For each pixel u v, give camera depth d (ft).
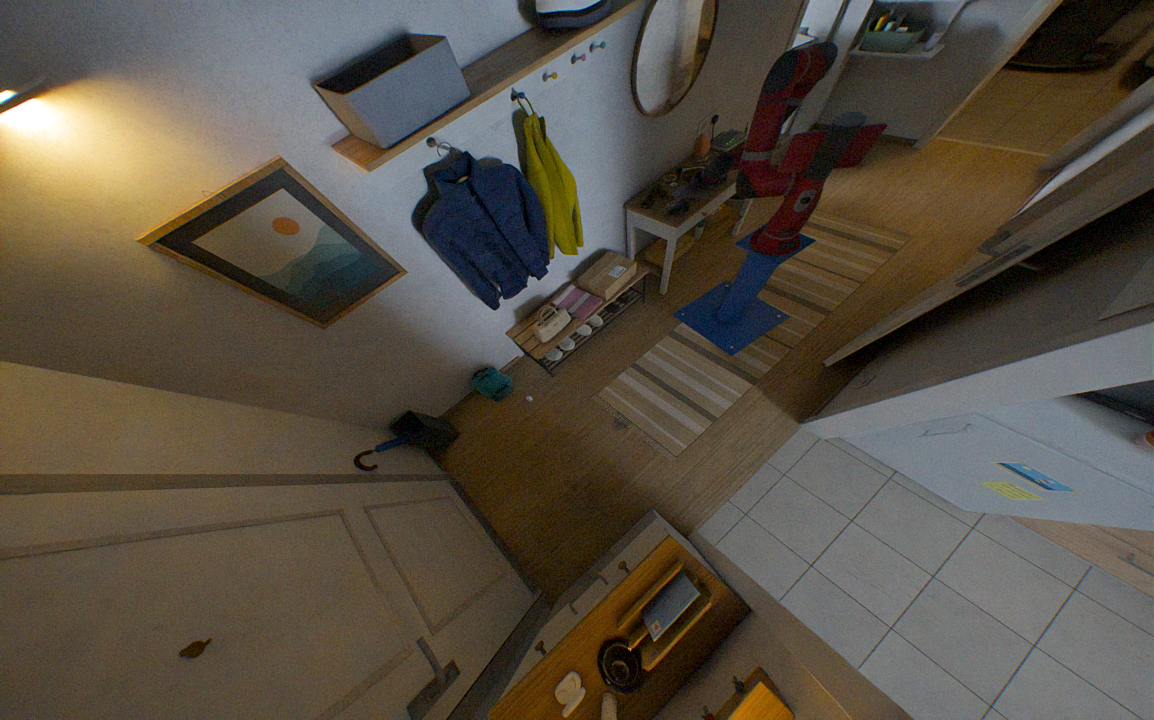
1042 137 7.895
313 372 4.490
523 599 4.955
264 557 2.687
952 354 3.735
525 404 7.427
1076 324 2.527
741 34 5.220
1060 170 7.162
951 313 4.906
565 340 7.355
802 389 6.285
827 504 5.335
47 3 1.754
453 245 4.082
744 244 5.122
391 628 2.985
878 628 4.537
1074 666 4.022
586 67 3.945
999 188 7.474
